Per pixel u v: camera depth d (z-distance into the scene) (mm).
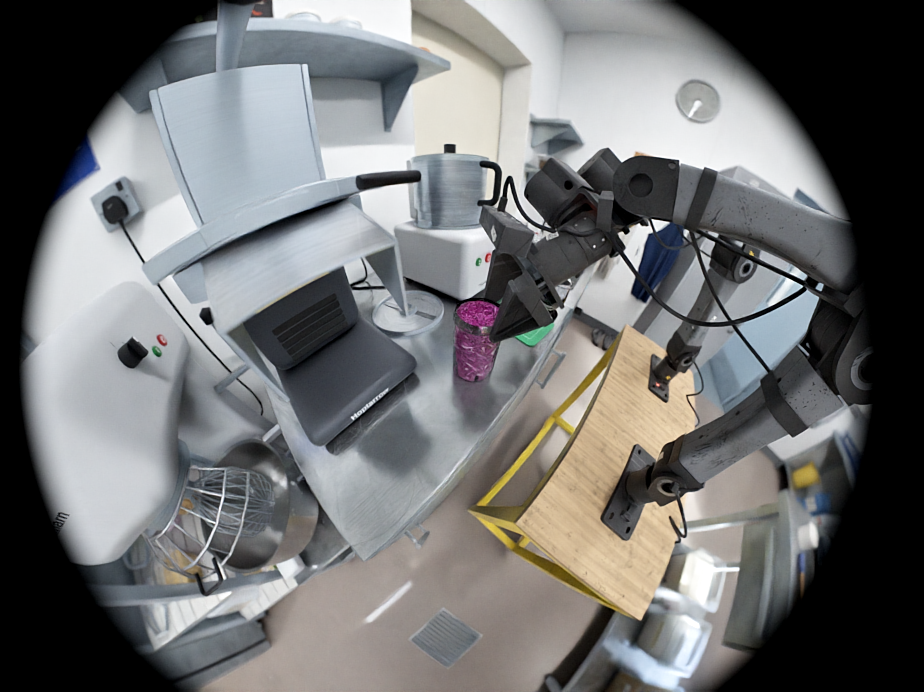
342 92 238
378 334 383
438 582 653
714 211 56
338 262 102
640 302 1375
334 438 292
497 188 339
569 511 247
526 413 1280
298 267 92
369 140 393
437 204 379
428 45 283
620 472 275
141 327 117
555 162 149
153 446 85
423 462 274
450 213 397
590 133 803
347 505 226
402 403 339
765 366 71
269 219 87
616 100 493
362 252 110
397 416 323
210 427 307
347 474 256
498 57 411
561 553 204
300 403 278
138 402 85
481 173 340
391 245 122
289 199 89
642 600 114
